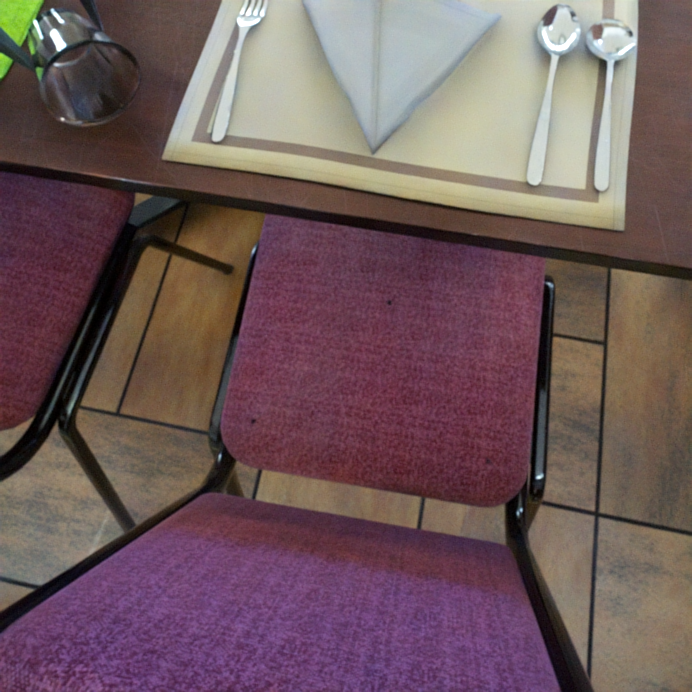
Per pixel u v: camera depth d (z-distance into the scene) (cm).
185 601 42.1
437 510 114.4
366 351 78.9
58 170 60.3
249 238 137.9
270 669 35.7
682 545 110.0
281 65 63.0
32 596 43.5
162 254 137.5
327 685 34.9
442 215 56.0
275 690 33.9
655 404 119.4
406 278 82.3
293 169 58.2
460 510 114.2
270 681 34.6
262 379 78.7
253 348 80.8
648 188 55.8
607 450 116.7
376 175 57.5
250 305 84.0
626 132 57.7
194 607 41.4
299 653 37.7
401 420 75.6
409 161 57.9
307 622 41.6
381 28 51.8
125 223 95.9
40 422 85.0
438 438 74.6
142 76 63.9
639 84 60.2
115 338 130.6
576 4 64.0
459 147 58.2
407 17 53.3
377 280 82.4
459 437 74.5
